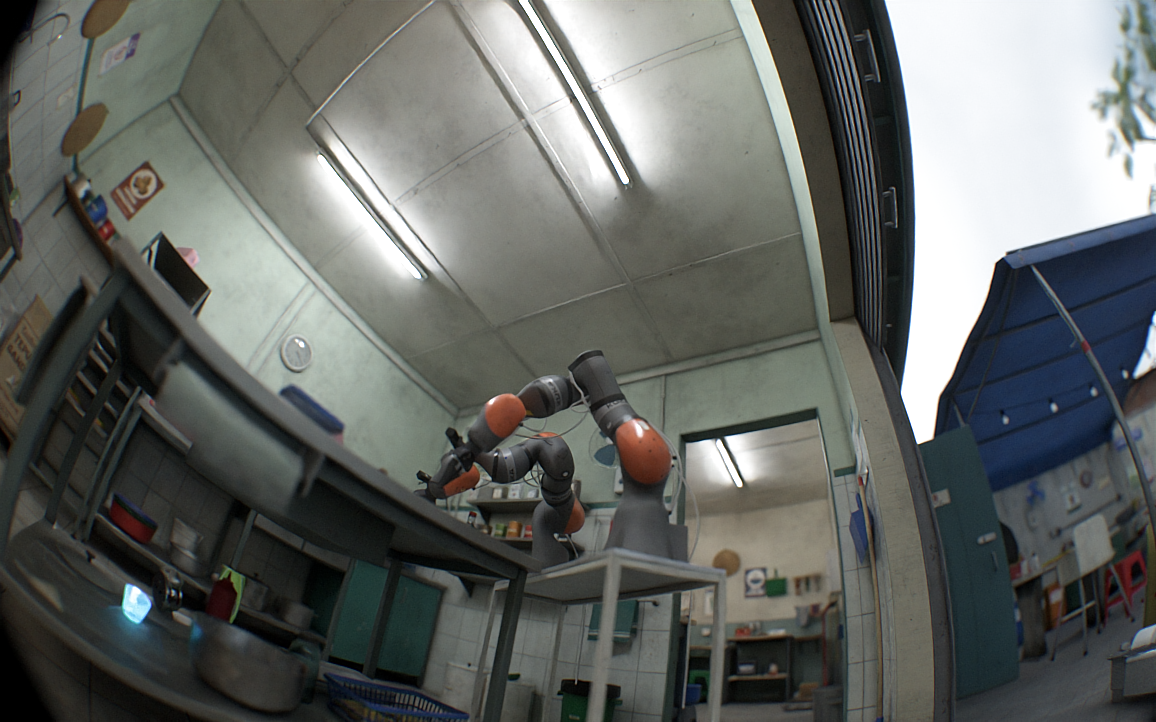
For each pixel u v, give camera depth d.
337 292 3.054
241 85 1.635
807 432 3.753
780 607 4.239
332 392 2.853
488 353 3.401
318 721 0.497
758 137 1.845
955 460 2.311
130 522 0.906
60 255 0.785
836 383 2.304
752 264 2.439
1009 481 3.463
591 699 0.669
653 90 1.750
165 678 0.231
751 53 1.519
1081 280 1.532
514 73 1.738
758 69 1.543
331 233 2.586
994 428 3.145
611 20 1.505
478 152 2.079
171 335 0.448
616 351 3.191
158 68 1.066
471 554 1.009
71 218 0.839
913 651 0.904
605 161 2.072
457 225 2.474
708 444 4.082
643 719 1.582
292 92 1.743
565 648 2.055
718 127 1.844
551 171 2.148
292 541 1.774
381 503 0.811
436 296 2.969
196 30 1.142
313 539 0.975
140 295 0.389
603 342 3.133
